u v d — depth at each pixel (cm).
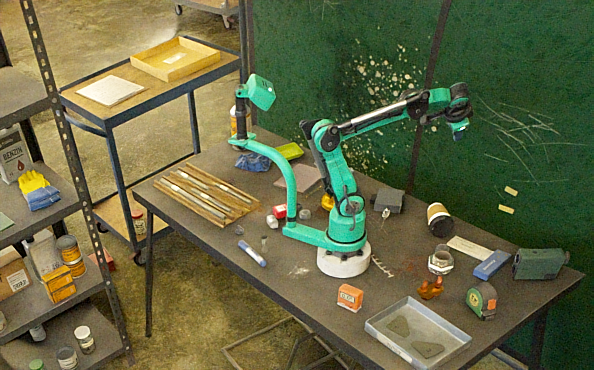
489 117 160.3
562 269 145.8
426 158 184.8
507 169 163.4
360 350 140.3
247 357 251.5
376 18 174.1
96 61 523.0
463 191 179.3
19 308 220.3
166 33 539.6
